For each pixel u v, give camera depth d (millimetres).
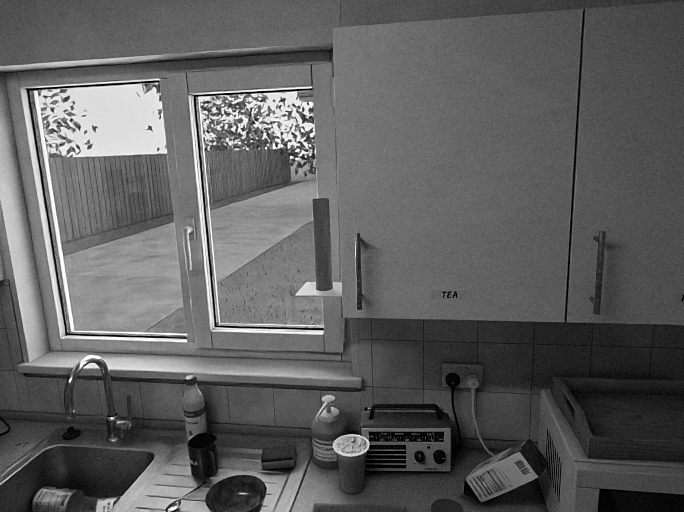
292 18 1323
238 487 1301
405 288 1106
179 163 1536
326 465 1410
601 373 1378
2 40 1469
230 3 1341
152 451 1523
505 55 975
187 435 1532
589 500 979
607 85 957
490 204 1039
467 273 1077
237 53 1425
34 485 1510
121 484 1561
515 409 1441
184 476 1410
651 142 965
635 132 966
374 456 1367
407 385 1480
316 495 1308
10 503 1424
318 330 1611
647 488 955
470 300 1088
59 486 1586
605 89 959
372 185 1071
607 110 966
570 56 957
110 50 1422
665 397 1200
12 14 1447
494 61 981
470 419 1470
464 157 1028
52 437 1618
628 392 1222
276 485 1358
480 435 1475
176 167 1564
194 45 1380
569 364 1388
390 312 1124
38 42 1452
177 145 1525
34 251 1712
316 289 1278
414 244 1083
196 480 1391
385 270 1105
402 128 1036
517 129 1000
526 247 1045
